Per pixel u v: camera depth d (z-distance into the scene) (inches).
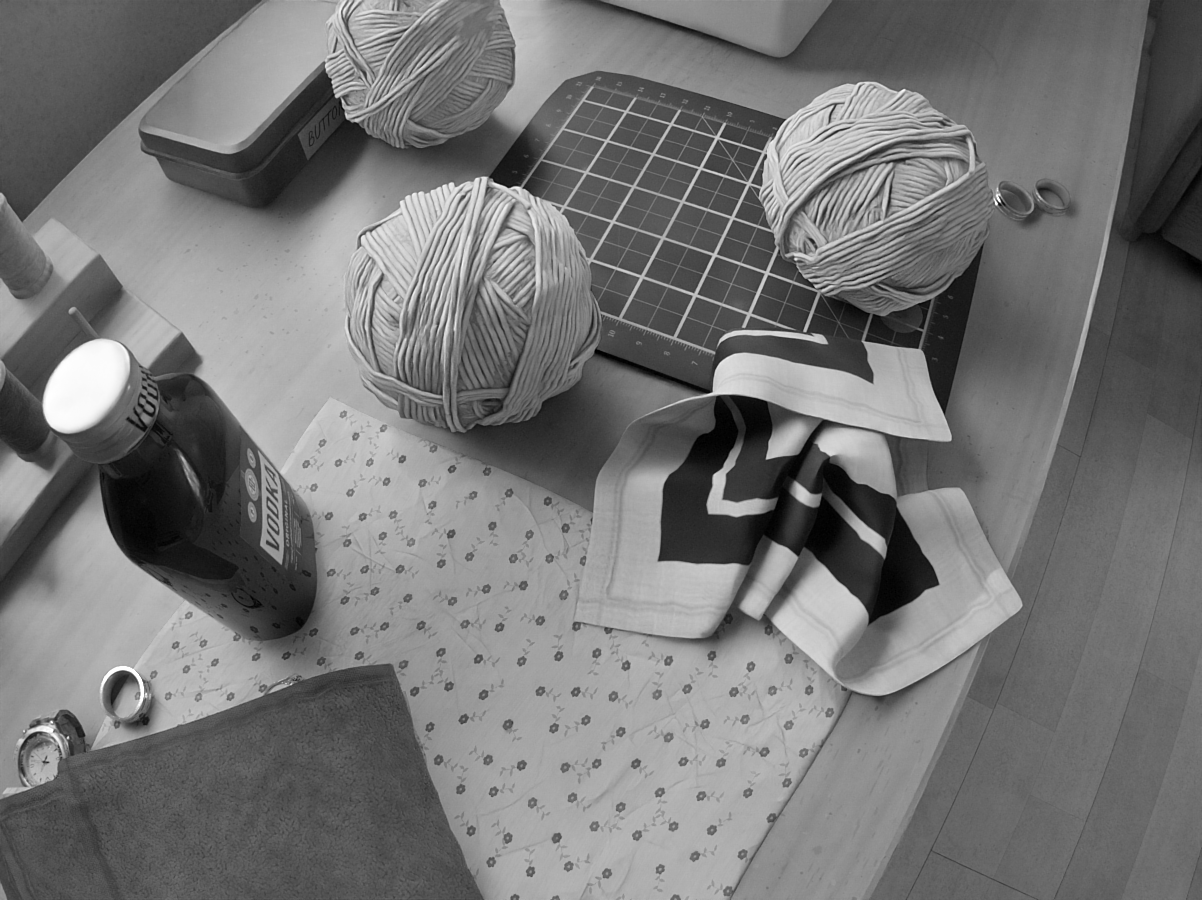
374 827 9.98
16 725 11.59
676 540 12.35
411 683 11.94
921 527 12.28
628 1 17.94
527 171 16.19
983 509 12.85
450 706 11.78
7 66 19.37
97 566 12.88
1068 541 42.69
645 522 12.56
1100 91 17.66
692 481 12.37
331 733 10.51
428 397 11.65
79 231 16.46
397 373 11.54
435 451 13.62
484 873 10.70
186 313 15.17
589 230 15.44
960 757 37.93
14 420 12.18
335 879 9.64
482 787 11.25
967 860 35.56
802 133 12.51
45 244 14.15
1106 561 42.02
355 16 13.93
